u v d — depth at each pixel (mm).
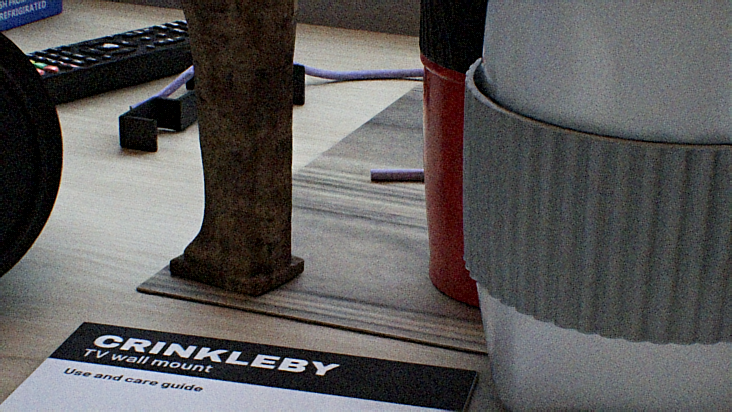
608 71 399
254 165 547
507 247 434
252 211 553
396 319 541
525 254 429
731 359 429
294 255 596
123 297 557
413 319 542
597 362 432
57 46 907
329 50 915
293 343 523
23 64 534
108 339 518
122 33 863
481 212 443
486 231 445
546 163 413
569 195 412
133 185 674
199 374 495
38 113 539
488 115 431
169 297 558
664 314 416
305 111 791
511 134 421
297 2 547
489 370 507
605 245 414
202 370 497
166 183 678
